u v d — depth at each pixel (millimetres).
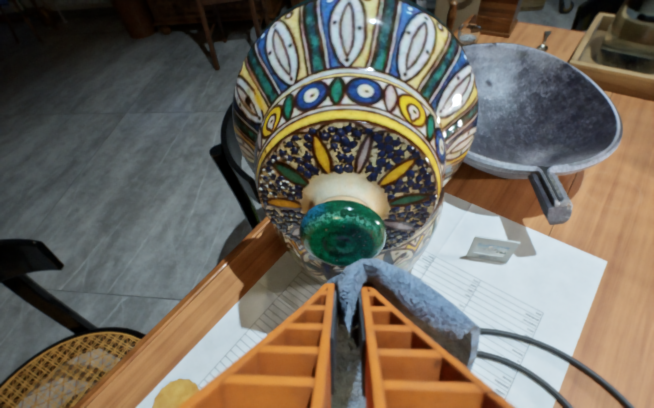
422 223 266
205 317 457
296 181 246
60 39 3107
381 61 243
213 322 452
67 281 1447
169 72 2500
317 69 249
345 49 244
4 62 2920
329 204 217
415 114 230
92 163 1929
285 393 80
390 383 79
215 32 2849
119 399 404
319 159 231
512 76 625
